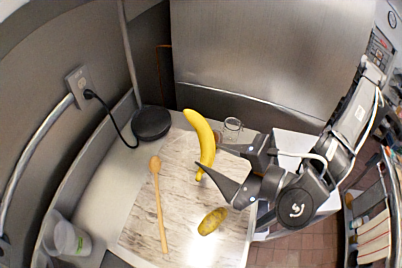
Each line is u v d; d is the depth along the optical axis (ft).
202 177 1.569
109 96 1.778
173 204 1.369
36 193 0.745
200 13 1.515
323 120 1.910
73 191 1.158
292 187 0.517
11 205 0.366
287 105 2.002
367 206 1.880
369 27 0.715
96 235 1.055
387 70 3.603
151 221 1.242
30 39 0.451
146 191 1.432
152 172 1.527
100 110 1.666
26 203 0.582
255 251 3.270
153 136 1.806
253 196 0.776
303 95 1.796
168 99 3.769
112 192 1.383
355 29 0.850
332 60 1.292
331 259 2.575
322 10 0.967
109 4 1.201
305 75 1.601
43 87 0.772
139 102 2.098
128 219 1.224
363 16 0.656
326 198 0.412
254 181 0.822
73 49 1.001
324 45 1.231
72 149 1.286
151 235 1.157
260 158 0.665
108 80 1.680
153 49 2.516
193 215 1.311
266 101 2.102
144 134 1.848
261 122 2.376
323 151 0.576
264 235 3.152
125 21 1.293
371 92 0.501
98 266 0.854
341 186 4.275
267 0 1.181
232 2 1.326
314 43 1.281
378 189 1.636
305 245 3.154
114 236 1.094
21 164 0.546
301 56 1.465
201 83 2.228
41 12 0.218
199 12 1.509
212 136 1.140
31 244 0.484
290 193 0.517
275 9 1.220
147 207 1.326
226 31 1.596
